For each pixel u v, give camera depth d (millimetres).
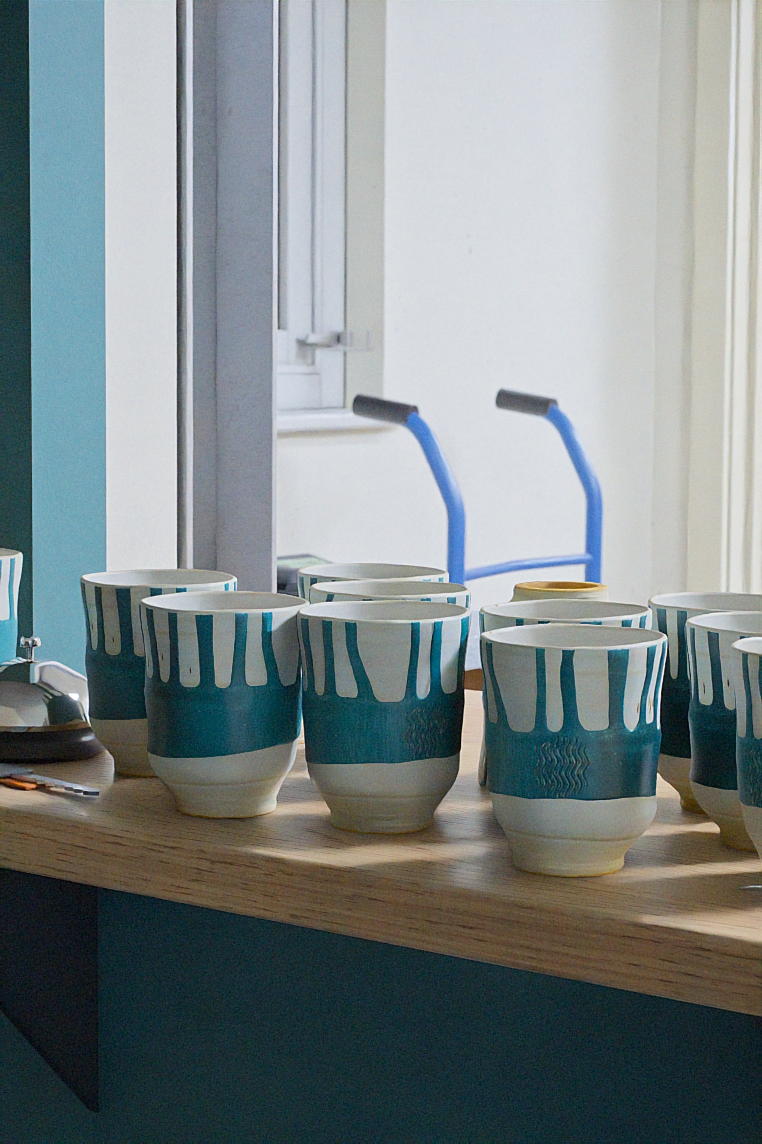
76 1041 1547
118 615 1345
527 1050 1366
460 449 3981
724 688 1172
